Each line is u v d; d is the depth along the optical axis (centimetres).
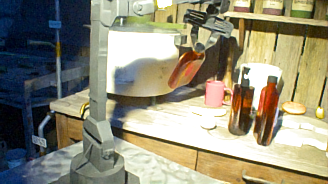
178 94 128.8
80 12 161.8
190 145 85.5
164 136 88.2
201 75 143.1
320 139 82.1
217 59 137.6
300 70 123.1
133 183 65.9
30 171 68.2
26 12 179.3
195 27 80.2
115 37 96.0
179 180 70.0
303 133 86.1
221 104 114.7
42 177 66.3
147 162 77.7
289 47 122.5
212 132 89.0
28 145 117.7
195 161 89.6
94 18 51.5
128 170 72.9
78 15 162.9
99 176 55.5
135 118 96.3
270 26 123.5
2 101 121.4
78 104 106.0
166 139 88.2
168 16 142.0
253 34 127.5
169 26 103.3
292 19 101.1
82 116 100.0
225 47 134.5
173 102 117.0
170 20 142.1
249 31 133.2
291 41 121.5
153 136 90.1
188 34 140.1
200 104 116.5
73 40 169.1
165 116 100.2
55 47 112.9
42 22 175.7
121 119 94.5
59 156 76.8
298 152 78.2
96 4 50.2
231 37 115.6
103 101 55.2
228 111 110.1
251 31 127.9
